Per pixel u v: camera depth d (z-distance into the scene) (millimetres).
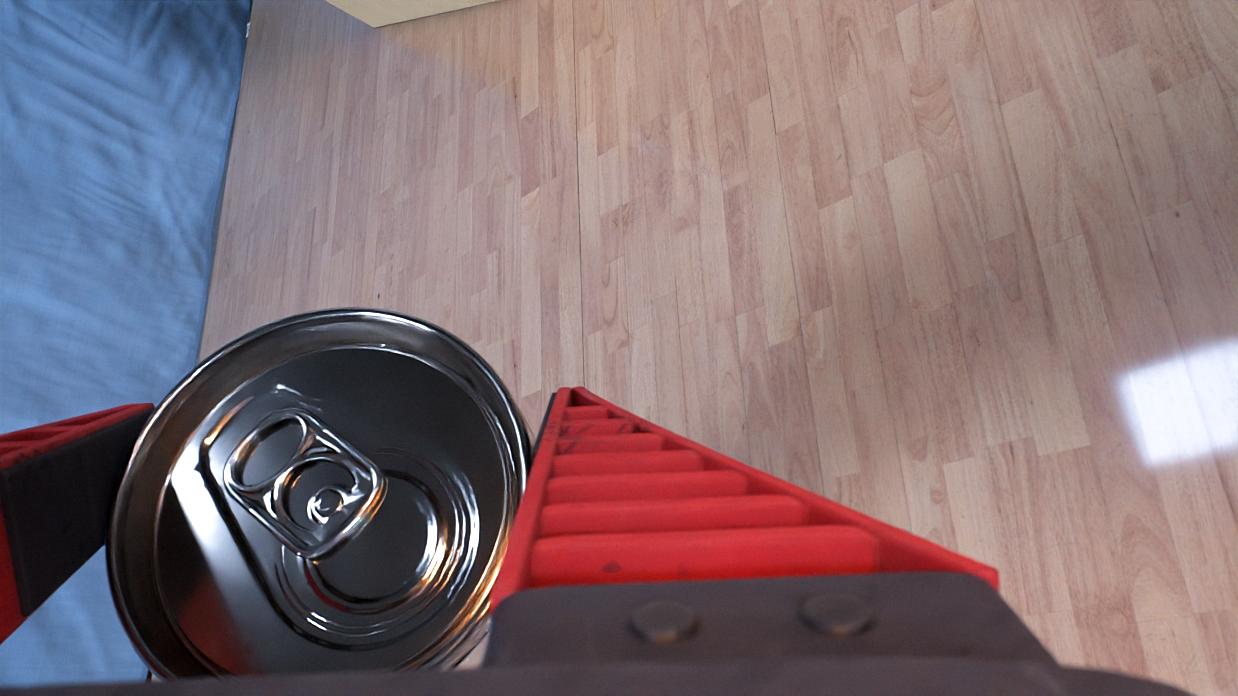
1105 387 280
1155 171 287
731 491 92
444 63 639
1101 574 268
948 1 358
